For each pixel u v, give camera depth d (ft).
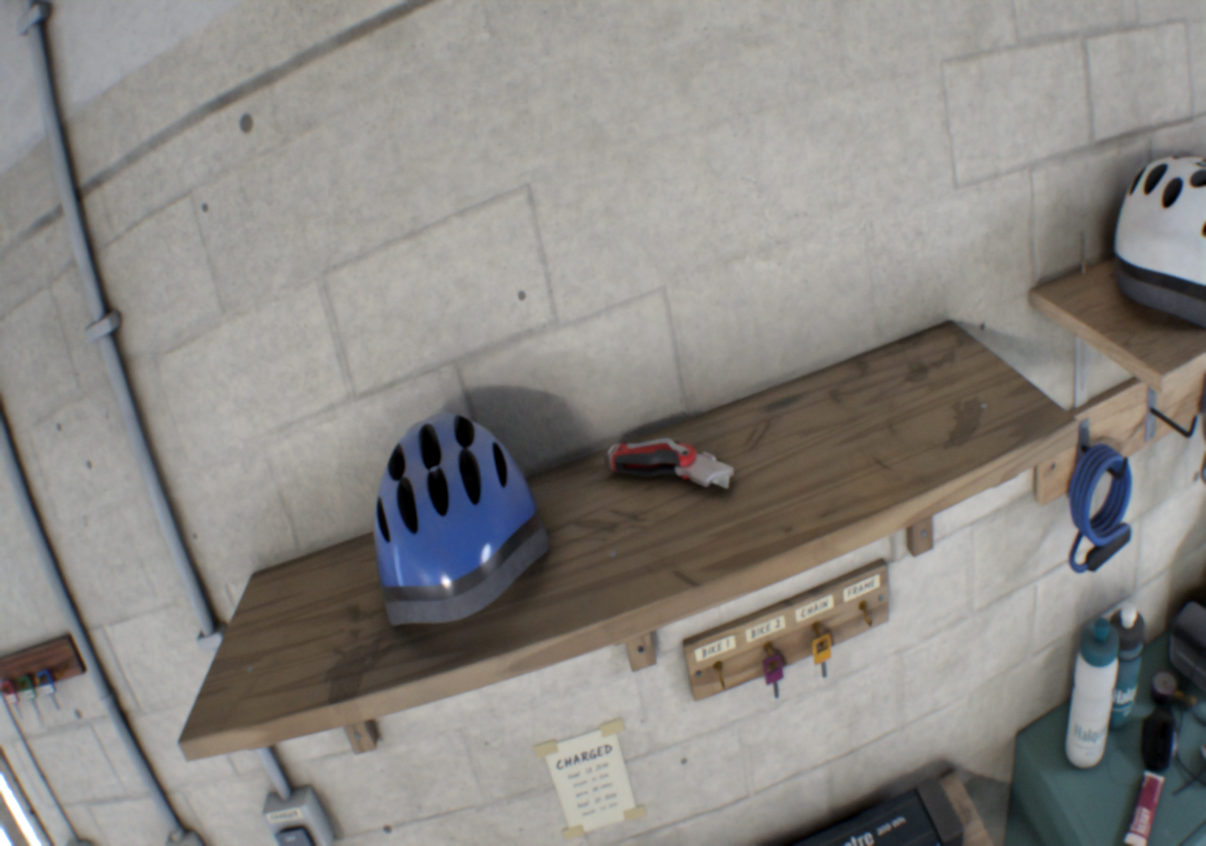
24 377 2.498
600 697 3.172
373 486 2.797
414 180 2.495
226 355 2.590
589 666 3.120
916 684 3.363
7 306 2.402
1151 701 3.263
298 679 2.168
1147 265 2.193
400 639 2.210
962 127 2.613
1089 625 3.124
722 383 2.817
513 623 2.127
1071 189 2.723
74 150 2.282
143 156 2.337
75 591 2.800
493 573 2.064
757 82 2.511
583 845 3.430
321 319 2.596
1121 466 2.812
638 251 2.645
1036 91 2.590
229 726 2.046
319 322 2.598
